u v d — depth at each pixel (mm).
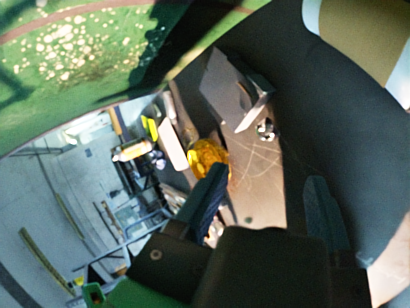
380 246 111
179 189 657
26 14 102
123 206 5797
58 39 209
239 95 186
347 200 143
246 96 178
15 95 268
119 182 5683
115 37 315
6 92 227
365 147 110
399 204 88
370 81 85
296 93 152
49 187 3640
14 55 157
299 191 200
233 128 220
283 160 205
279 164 213
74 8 159
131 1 212
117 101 941
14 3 68
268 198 258
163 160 624
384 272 104
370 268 123
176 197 676
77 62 334
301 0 92
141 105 3486
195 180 480
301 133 168
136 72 619
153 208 6404
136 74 641
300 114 159
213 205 87
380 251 111
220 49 177
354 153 122
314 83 130
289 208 226
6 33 100
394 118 78
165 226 66
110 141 5417
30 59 202
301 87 144
